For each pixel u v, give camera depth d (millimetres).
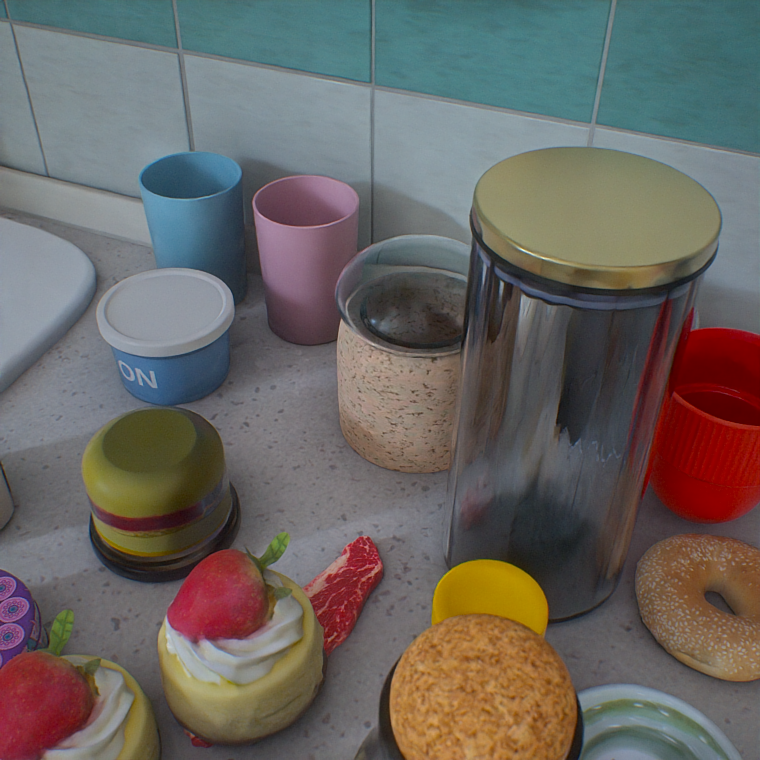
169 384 597
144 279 627
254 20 624
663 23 525
